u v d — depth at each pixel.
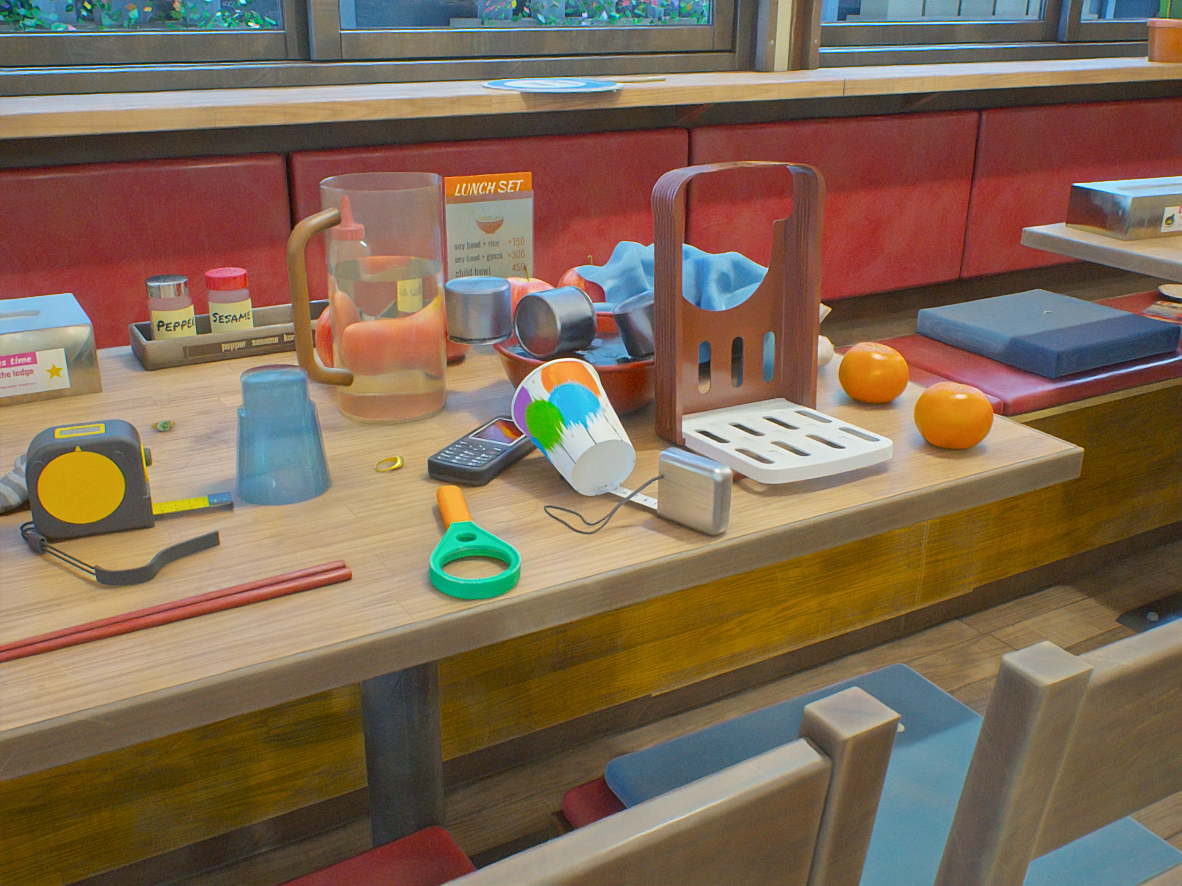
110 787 1.379
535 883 0.395
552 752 1.750
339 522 0.859
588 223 1.919
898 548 1.954
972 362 2.134
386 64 1.751
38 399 1.094
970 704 1.881
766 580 1.821
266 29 1.698
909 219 2.274
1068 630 2.099
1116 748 0.551
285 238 1.678
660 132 1.936
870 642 2.041
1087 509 2.191
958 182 2.308
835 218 2.180
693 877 0.441
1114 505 2.231
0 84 1.511
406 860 0.898
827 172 2.135
